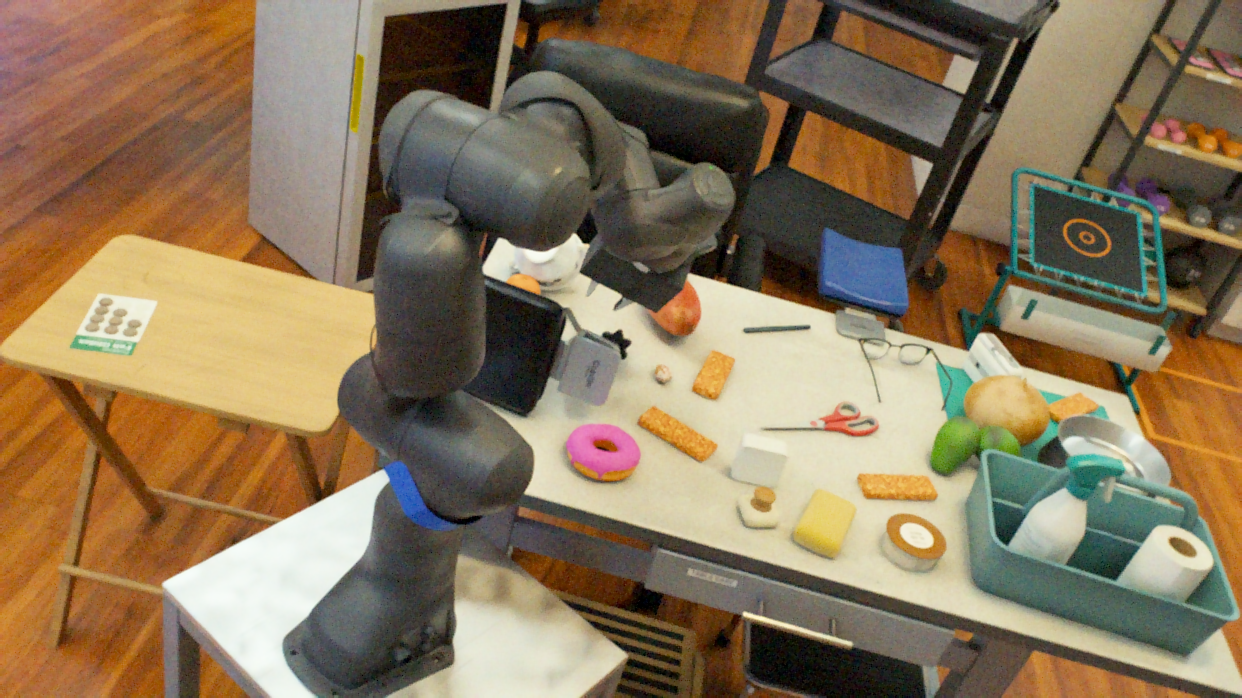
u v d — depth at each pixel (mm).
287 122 2851
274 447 2452
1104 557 1533
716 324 1898
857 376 1865
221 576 1401
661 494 1504
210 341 1681
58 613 1913
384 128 1038
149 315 1697
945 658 1943
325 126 2744
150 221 3069
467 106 1032
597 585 2334
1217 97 3850
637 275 1562
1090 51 3832
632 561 1932
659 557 1467
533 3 3999
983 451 1689
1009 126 4023
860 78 3408
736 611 1501
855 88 3319
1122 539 1512
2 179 3072
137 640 1973
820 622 1488
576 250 1813
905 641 1482
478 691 1347
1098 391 2010
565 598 2177
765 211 3577
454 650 1377
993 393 1740
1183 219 3810
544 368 1548
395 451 1185
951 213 3684
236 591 1387
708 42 5472
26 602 1985
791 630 1446
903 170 4666
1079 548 1534
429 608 1318
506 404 1558
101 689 1880
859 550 1503
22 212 2965
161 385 1576
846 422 1726
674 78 2219
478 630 1423
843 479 1624
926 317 3643
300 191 2914
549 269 1792
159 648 1970
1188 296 3973
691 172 1382
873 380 1866
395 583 1289
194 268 1825
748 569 1458
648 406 1661
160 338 1660
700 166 1391
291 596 1400
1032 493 1623
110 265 1780
